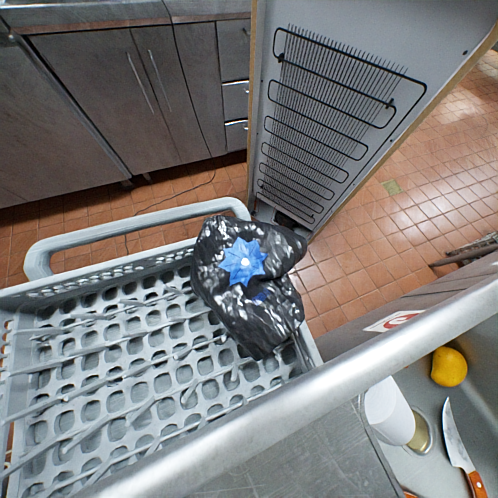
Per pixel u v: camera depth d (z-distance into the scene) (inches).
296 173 32.91
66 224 49.43
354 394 8.22
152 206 53.28
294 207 39.57
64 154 37.07
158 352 13.56
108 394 11.81
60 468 10.38
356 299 46.05
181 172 58.99
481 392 19.04
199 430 7.97
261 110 27.56
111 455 10.89
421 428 18.67
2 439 9.97
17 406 10.94
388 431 12.52
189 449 7.20
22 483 10.07
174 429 11.92
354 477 8.03
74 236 14.62
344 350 13.93
